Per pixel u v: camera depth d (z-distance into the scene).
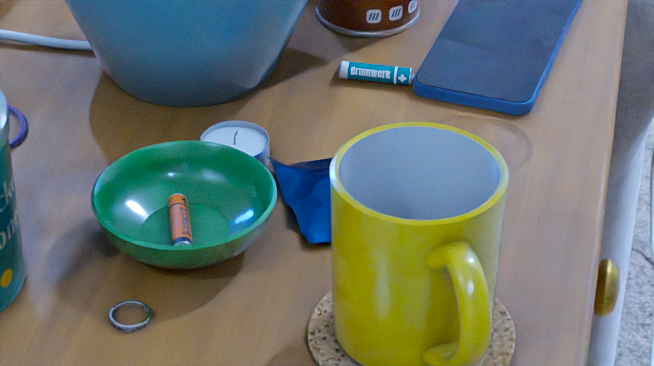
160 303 0.840
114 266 0.864
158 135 0.961
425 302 0.754
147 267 0.864
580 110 0.983
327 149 0.950
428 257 0.736
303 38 1.048
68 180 0.925
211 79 0.962
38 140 0.957
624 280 1.361
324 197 0.896
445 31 1.038
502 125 0.970
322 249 0.876
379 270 0.748
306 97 0.994
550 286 0.851
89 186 0.921
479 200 0.792
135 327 0.821
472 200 0.797
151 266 0.864
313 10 1.077
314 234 0.881
